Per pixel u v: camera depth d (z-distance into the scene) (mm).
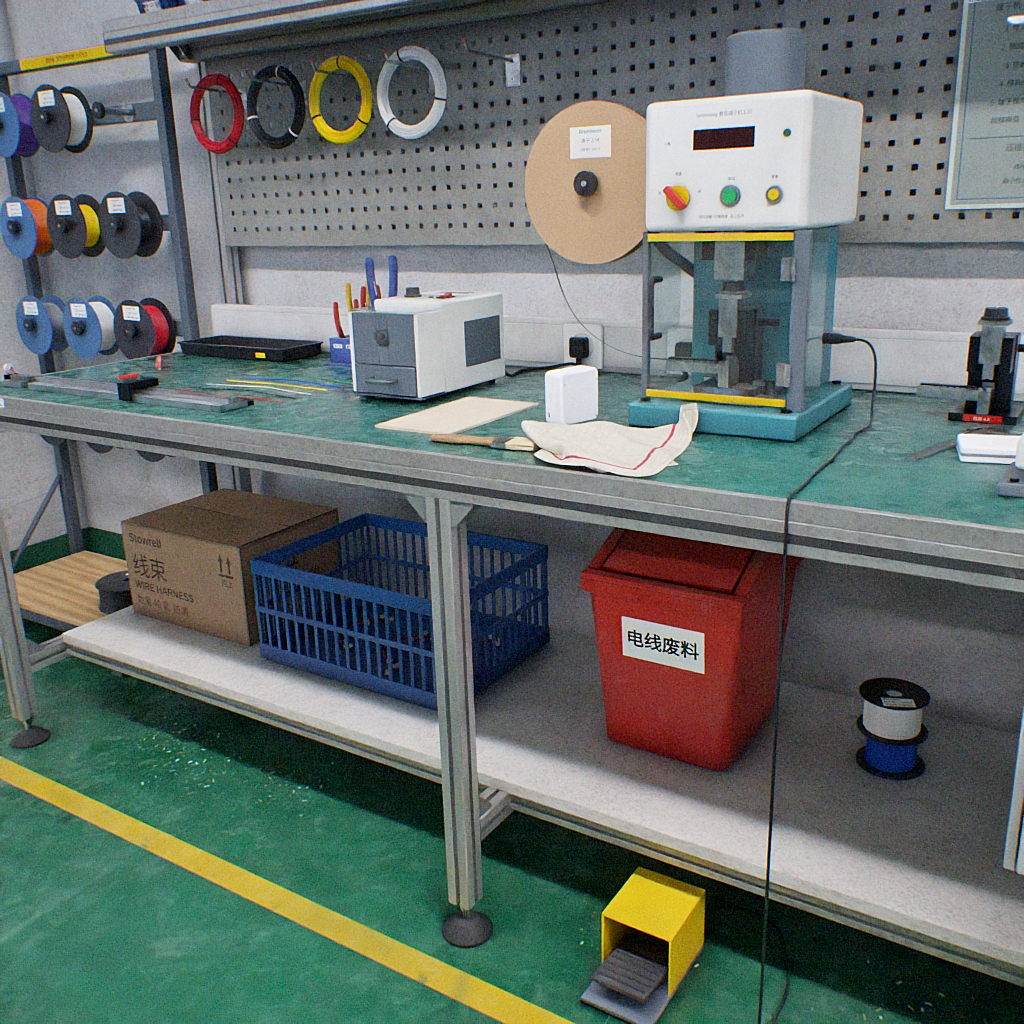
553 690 1868
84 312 2603
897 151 1579
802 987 1438
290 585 2068
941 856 1368
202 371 2094
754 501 1101
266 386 1891
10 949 1562
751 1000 1417
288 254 2417
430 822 1850
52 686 2434
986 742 1646
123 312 2516
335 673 1917
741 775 1575
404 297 1763
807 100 1242
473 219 2038
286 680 1941
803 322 1316
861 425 1421
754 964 1483
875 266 1696
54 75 2712
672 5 1710
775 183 1287
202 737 2175
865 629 1871
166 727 2223
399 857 1753
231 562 2056
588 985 1454
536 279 2061
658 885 1496
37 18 2690
